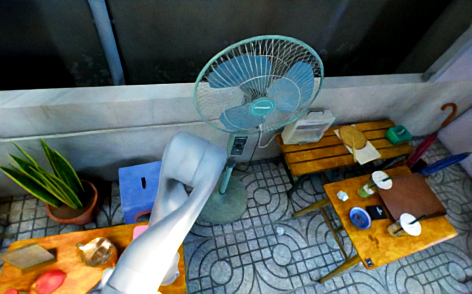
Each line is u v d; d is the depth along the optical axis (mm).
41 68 1766
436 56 2428
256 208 1676
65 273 872
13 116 991
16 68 1719
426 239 1211
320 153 1544
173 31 1798
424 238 1212
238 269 1434
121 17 1625
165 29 1770
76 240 938
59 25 1566
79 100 1030
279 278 1445
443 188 2085
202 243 1482
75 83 1937
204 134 1441
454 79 1682
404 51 2672
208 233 1522
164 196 478
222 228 1556
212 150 421
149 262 336
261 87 757
